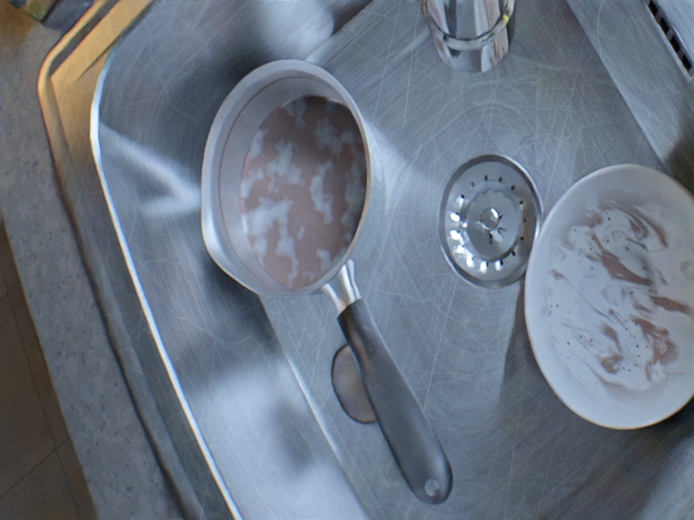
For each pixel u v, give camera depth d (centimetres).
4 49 37.4
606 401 45.0
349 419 48.3
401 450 39.5
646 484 39.2
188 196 46.6
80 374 32.5
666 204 48.0
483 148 53.4
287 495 37.2
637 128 53.5
